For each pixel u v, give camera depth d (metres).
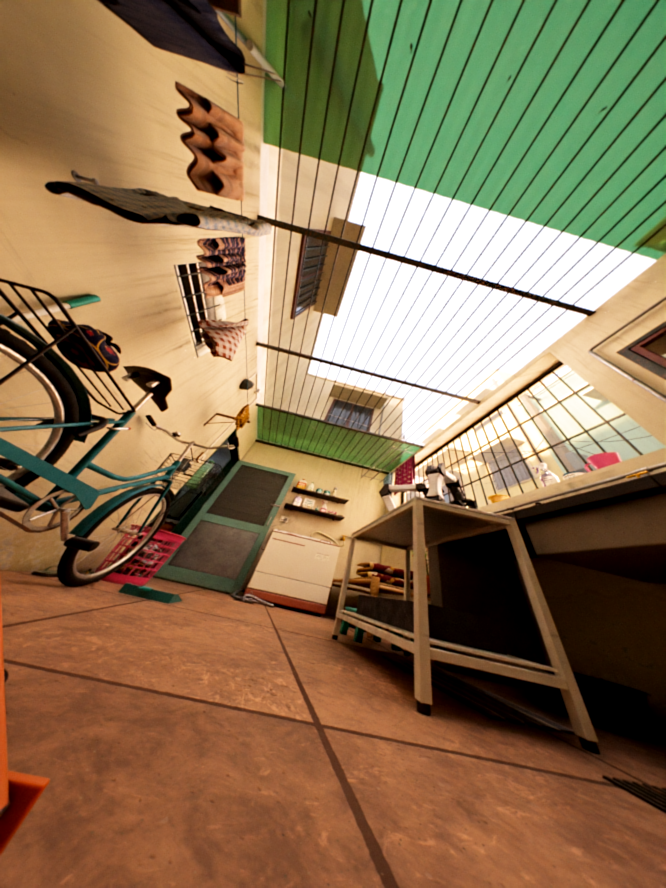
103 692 0.317
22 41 0.530
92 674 0.355
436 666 1.033
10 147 0.574
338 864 0.175
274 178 1.551
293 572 2.333
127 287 0.973
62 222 0.713
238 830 0.183
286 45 1.061
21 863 0.138
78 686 0.318
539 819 0.266
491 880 0.188
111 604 0.823
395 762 0.309
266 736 0.303
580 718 0.515
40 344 0.555
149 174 0.873
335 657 0.790
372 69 2.199
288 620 1.434
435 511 0.947
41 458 0.647
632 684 0.841
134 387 1.220
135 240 0.925
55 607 0.644
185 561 2.519
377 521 1.184
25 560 1.067
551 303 1.644
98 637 0.503
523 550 0.794
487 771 0.335
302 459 3.998
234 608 1.425
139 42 0.702
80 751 0.221
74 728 0.246
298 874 0.163
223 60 0.577
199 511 2.918
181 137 0.663
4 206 0.602
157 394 0.940
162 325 1.218
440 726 0.446
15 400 0.790
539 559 1.299
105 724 0.261
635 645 0.872
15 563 1.030
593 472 1.236
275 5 1.049
